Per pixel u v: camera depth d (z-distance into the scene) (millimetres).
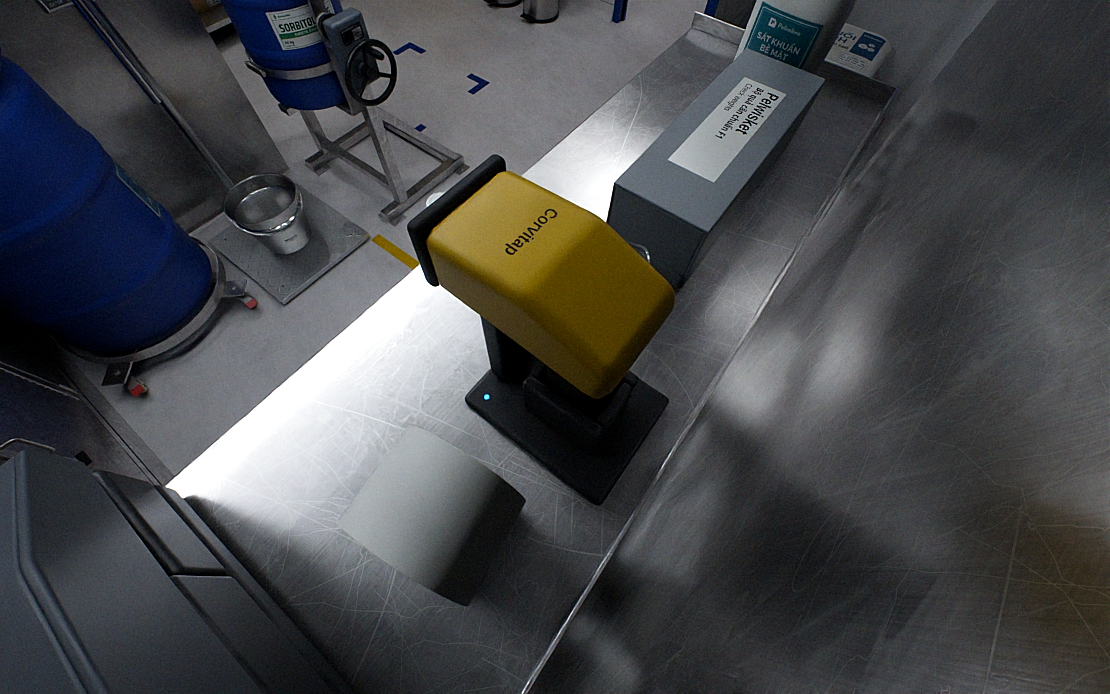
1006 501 79
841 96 569
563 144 511
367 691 266
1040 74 202
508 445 341
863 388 166
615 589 383
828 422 177
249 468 328
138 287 1545
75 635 150
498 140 2567
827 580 113
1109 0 181
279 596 289
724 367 355
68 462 237
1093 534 63
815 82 444
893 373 151
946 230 189
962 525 84
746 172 378
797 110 421
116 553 203
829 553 119
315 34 1588
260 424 344
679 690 151
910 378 138
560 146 509
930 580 83
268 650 228
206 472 326
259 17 1492
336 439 340
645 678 187
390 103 2709
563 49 3041
